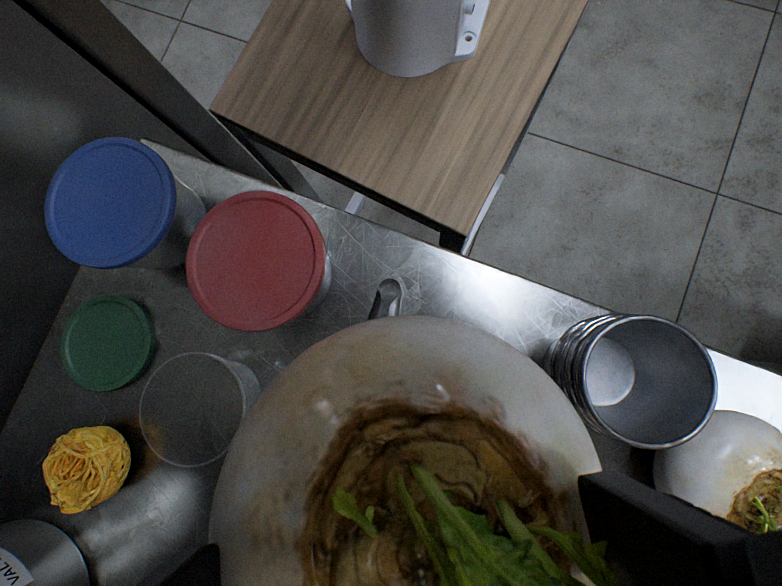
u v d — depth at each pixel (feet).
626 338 0.981
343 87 1.654
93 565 1.254
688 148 4.086
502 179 3.745
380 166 1.595
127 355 1.311
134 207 1.130
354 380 0.293
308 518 0.254
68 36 1.251
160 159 1.140
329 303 1.302
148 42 4.788
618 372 1.029
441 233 1.672
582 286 3.991
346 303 1.298
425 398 0.282
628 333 0.943
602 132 4.183
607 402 1.021
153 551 1.244
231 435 1.272
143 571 1.239
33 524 1.245
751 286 3.860
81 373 1.316
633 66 4.250
